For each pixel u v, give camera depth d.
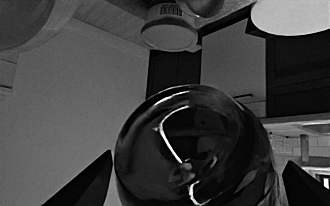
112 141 2.479
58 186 2.115
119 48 2.634
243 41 1.956
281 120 1.597
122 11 2.200
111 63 2.569
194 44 0.505
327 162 1.930
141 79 2.787
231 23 2.195
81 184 0.095
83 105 2.332
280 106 1.651
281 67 1.697
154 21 0.451
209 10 0.400
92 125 2.366
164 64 2.665
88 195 0.095
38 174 2.029
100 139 2.401
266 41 1.809
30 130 2.028
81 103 2.322
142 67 2.814
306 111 1.519
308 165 1.921
